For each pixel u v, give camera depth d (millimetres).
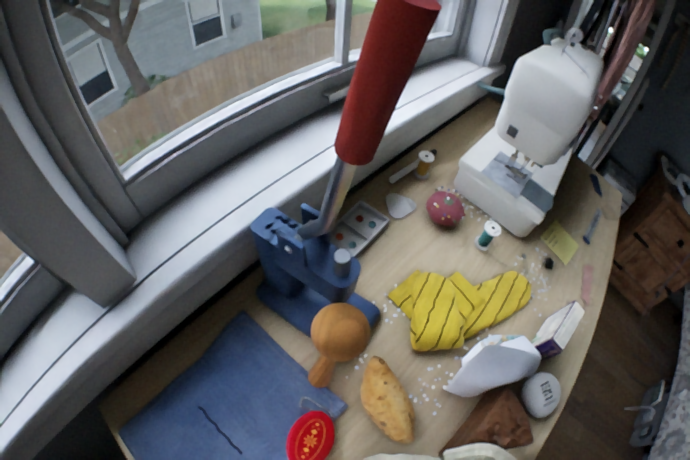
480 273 451
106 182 255
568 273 459
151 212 334
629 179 1125
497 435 259
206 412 311
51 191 152
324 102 464
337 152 151
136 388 310
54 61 132
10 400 155
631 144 1117
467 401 342
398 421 288
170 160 315
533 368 298
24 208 134
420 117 498
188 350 354
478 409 317
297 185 375
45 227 159
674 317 1153
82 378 224
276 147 414
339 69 444
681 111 754
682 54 558
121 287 270
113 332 248
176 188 347
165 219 334
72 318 245
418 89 537
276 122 416
